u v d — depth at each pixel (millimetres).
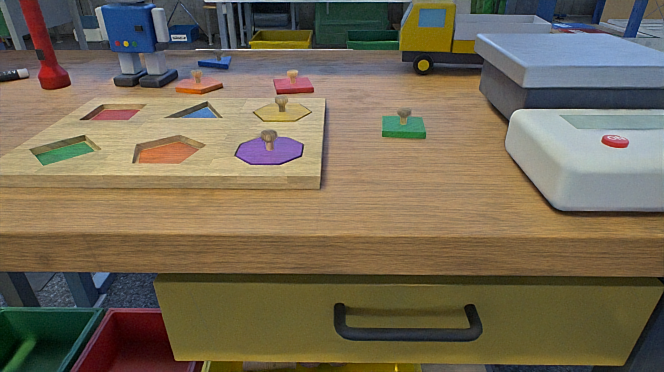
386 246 312
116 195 356
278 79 632
